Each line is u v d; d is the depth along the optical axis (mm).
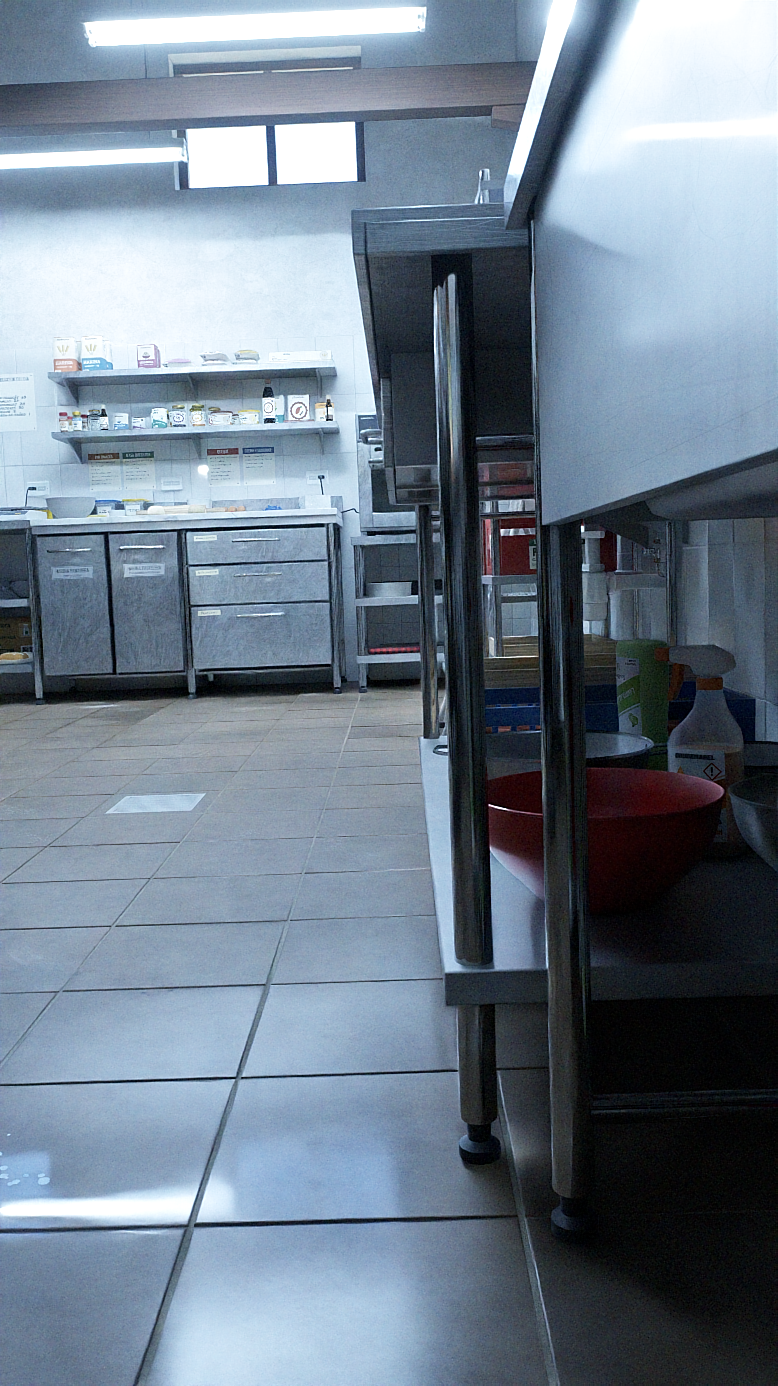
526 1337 854
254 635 5465
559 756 933
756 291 358
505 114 4690
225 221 5912
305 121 4777
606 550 3209
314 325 5957
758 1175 1067
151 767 3544
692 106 424
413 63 5827
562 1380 809
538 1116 1198
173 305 5956
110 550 5434
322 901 2018
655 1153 1114
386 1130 1180
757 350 359
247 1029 1457
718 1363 819
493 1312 885
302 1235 998
